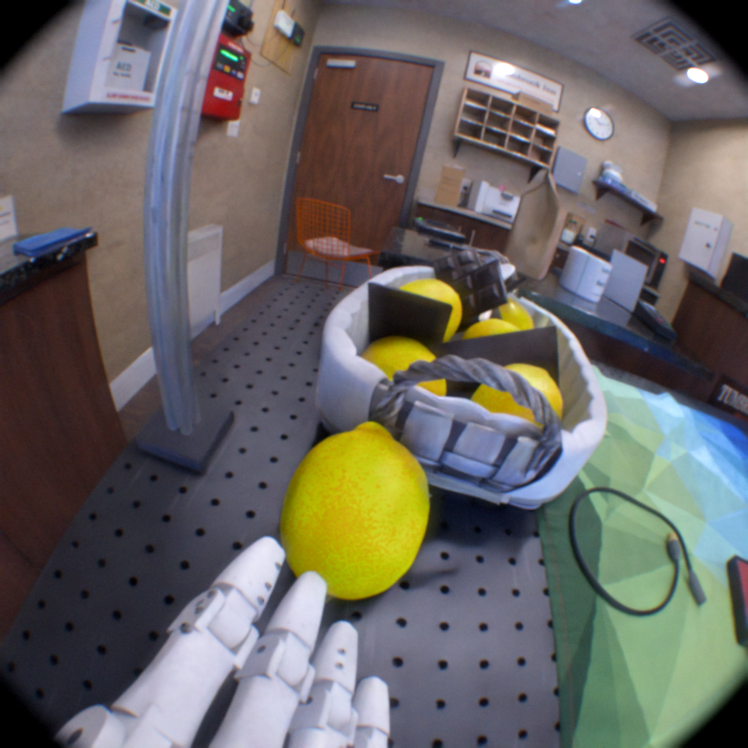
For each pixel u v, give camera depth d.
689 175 1.456
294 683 0.056
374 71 1.839
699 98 0.904
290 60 1.566
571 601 0.168
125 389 1.227
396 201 2.430
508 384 0.138
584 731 0.084
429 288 0.322
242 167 1.713
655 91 1.222
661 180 1.831
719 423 0.472
